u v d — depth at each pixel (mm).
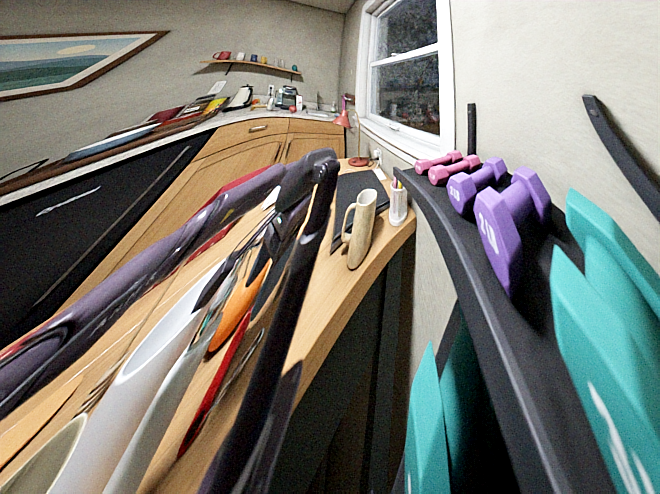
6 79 1425
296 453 460
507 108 456
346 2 2576
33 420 523
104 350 564
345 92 2057
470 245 228
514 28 518
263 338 473
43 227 1089
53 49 1487
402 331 582
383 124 1230
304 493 463
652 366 178
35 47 1478
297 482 460
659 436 149
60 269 1084
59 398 530
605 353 158
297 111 1725
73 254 1093
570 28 369
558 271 179
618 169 260
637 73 256
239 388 446
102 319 323
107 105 1464
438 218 242
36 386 308
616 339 164
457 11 752
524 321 197
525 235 245
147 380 439
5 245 1070
